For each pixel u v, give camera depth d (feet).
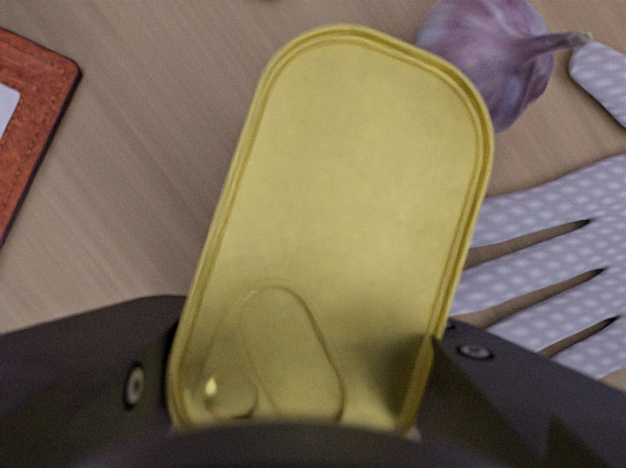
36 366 0.230
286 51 0.321
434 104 0.351
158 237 0.566
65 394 0.203
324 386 0.336
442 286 0.353
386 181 0.344
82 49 0.548
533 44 0.469
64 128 0.545
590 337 0.659
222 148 0.580
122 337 0.284
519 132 0.657
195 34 0.572
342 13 0.607
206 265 0.320
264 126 0.327
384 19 0.618
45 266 0.542
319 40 0.334
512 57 0.492
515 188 0.657
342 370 0.333
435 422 0.321
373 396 0.343
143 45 0.561
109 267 0.556
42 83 0.527
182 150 0.571
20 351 0.248
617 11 0.687
